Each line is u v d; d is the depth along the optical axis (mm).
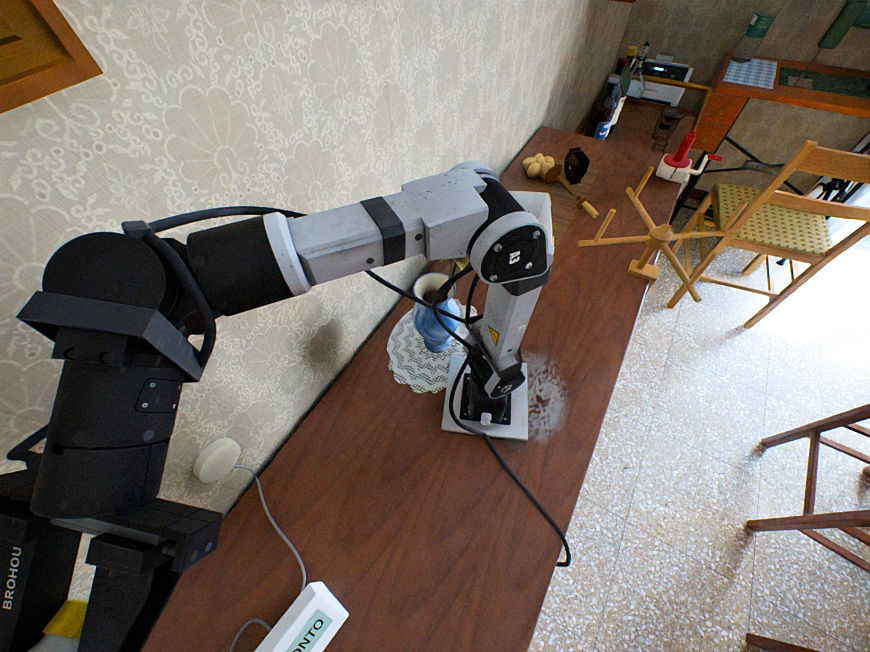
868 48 1512
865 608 1107
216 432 475
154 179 295
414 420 629
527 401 630
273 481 579
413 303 782
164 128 287
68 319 177
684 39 1779
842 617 1097
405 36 481
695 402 1508
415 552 516
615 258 837
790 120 1794
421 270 846
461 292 795
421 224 244
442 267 842
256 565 514
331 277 247
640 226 898
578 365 680
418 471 580
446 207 247
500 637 459
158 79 271
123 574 190
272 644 423
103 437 191
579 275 811
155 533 189
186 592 499
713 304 1799
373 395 660
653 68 1758
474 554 512
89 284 187
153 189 297
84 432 188
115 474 195
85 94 240
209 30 286
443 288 420
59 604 216
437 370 683
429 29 518
